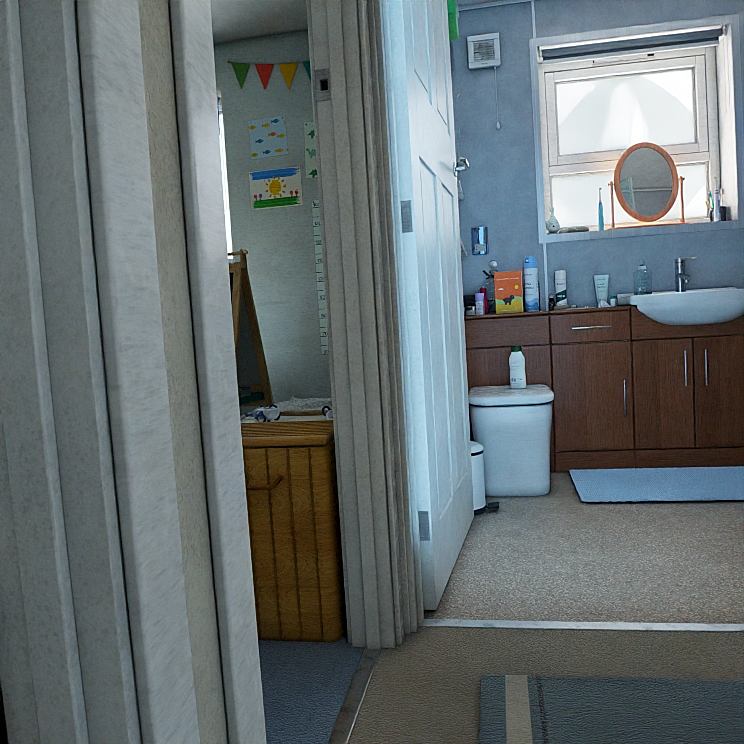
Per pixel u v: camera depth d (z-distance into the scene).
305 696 1.294
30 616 0.430
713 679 1.256
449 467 1.953
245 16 3.234
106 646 0.434
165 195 0.525
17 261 0.409
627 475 2.821
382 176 1.453
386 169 1.464
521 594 1.715
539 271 3.306
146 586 0.445
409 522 1.522
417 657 1.422
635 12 3.119
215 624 0.578
